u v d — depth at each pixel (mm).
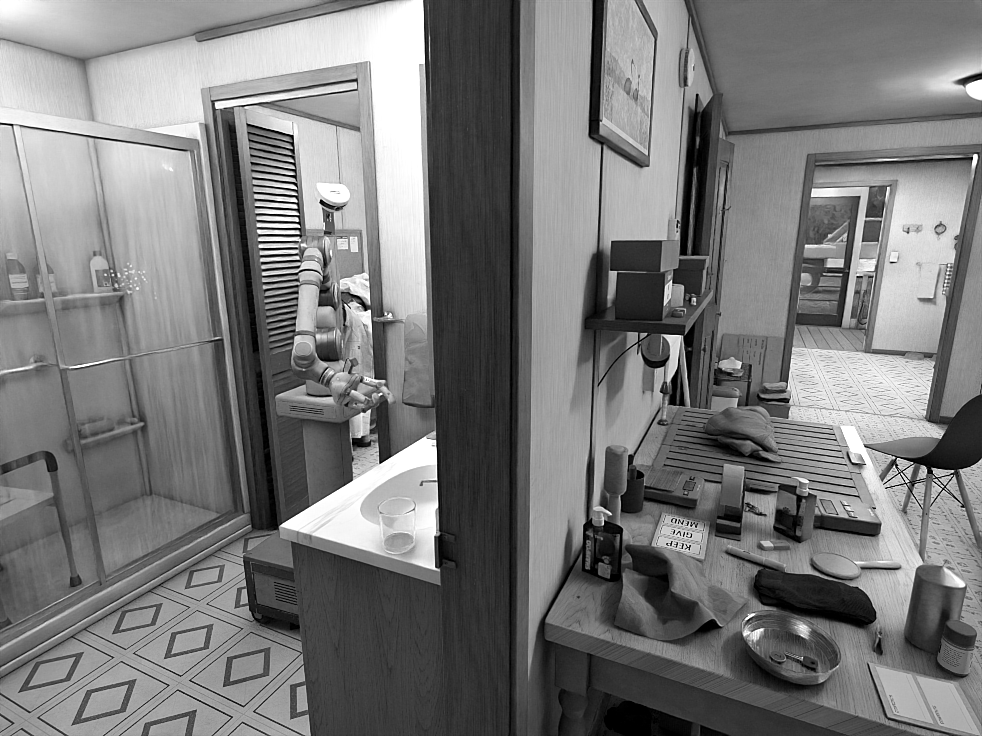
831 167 6694
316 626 1296
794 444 1876
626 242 1113
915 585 963
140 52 2475
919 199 6403
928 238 6444
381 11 1941
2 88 2370
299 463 2848
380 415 2316
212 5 2022
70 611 2070
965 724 806
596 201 1134
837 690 873
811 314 8950
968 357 4200
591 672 1059
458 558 907
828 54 2605
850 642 975
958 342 4207
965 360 4212
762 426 1778
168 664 1934
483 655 929
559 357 1004
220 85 2305
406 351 2064
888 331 6801
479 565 892
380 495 1476
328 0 1984
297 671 1900
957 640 890
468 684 957
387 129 2030
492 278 774
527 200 765
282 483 2720
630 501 1421
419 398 2067
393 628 1188
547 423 976
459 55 726
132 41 2390
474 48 716
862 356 6750
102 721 1707
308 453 2035
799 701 859
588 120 1031
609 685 1048
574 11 904
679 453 1822
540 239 859
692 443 1909
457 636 945
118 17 2129
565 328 1021
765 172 4506
